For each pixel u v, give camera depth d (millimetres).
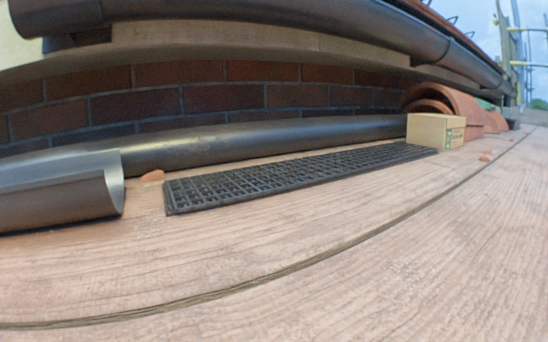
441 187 258
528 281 87
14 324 67
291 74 664
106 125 470
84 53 256
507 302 81
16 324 67
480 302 89
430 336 79
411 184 276
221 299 117
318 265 145
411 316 94
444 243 149
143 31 283
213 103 580
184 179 307
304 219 208
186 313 105
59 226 176
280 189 262
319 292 121
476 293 96
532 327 58
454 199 221
